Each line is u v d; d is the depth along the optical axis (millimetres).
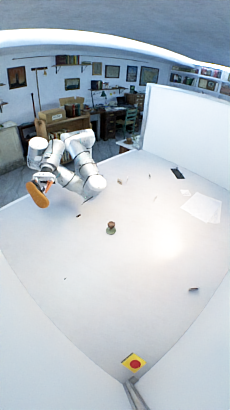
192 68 4299
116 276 818
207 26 943
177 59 3492
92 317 656
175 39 1752
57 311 662
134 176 1457
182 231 1045
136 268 855
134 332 610
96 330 611
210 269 846
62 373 217
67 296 723
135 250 936
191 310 681
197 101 1163
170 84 5036
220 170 1360
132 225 1068
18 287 603
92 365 435
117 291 758
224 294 602
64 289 748
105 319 652
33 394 99
